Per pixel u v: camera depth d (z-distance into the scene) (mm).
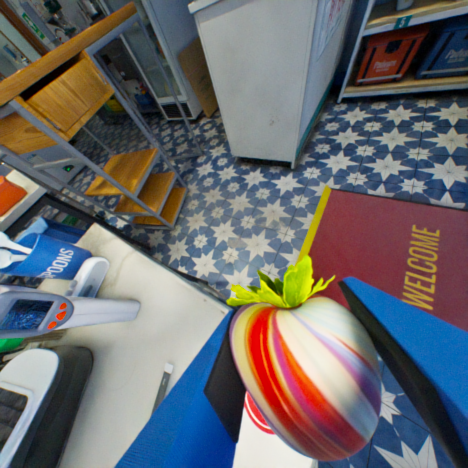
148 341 226
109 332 250
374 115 1241
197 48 1693
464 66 1007
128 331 242
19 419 164
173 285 255
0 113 536
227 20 691
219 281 993
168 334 222
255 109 962
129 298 269
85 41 664
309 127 1189
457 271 688
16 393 186
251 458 147
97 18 1866
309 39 627
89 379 226
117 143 2600
